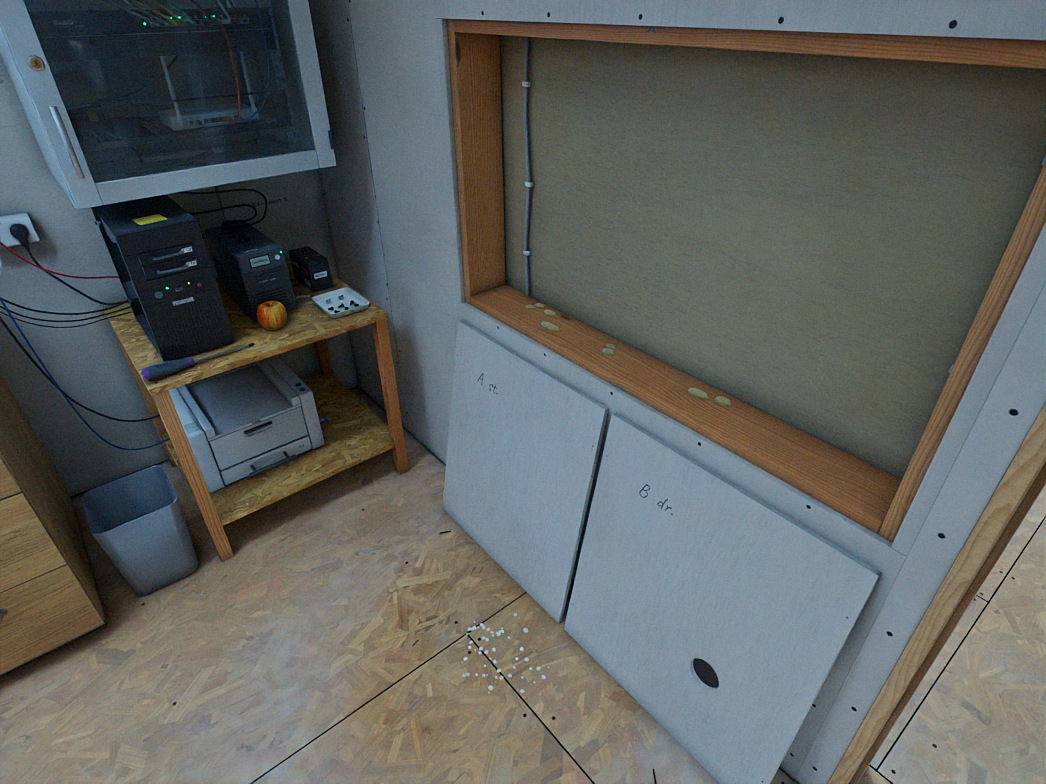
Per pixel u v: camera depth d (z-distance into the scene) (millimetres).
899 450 963
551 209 1397
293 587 1661
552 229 1419
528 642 1514
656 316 1264
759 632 1088
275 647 1509
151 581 1627
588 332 1403
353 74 1610
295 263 1887
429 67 1338
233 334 1629
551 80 1255
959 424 752
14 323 1574
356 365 2430
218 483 1770
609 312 1370
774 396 1109
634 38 926
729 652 1149
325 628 1553
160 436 2018
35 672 1459
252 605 1613
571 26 1011
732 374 1165
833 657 987
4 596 1329
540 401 1427
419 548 1774
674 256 1171
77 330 1776
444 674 1445
